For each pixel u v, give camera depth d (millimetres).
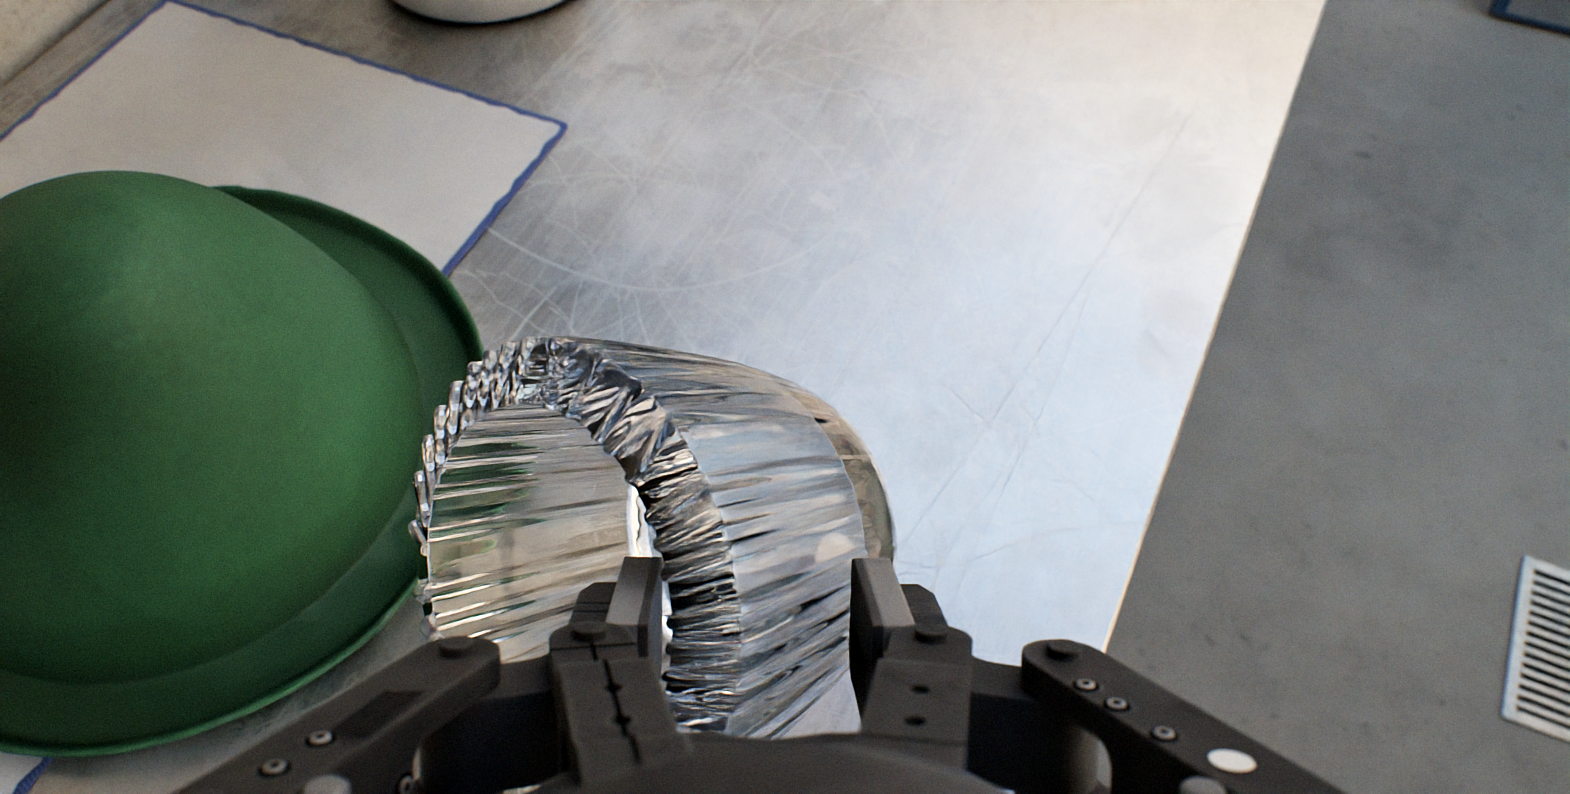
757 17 597
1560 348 1525
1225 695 1277
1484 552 1364
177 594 379
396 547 427
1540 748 1235
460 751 171
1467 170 1710
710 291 495
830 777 89
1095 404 457
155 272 340
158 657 394
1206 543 1382
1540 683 1272
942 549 424
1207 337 474
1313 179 1709
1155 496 434
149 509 357
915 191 525
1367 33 1887
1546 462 1430
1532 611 1319
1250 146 534
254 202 521
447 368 471
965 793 91
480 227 519
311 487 393
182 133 560
